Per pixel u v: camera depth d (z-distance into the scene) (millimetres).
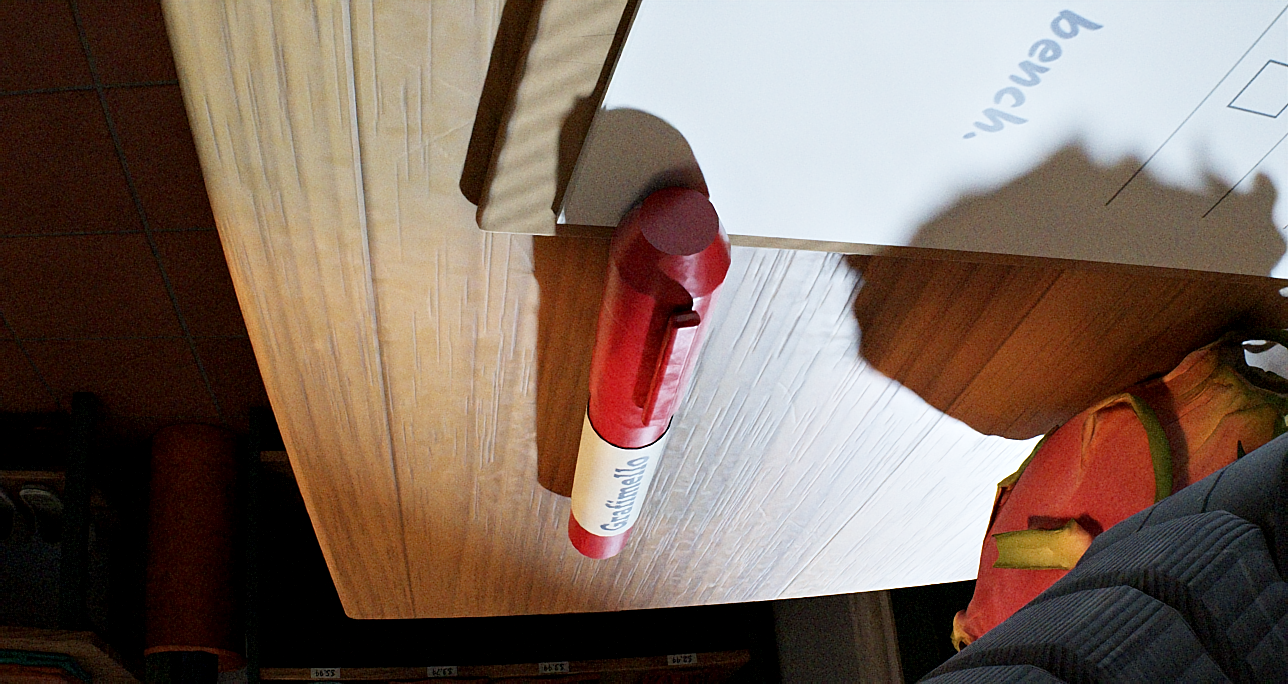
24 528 1893
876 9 123
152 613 1852
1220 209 167
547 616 2040
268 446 1961
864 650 1483
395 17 124
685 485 263
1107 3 124
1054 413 251
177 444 1985
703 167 146
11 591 2006
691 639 2166
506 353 198
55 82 1186
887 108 139
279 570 2090
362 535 275
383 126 141
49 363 1760
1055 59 132
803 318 197
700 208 146
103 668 1808
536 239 167
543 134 139
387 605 333
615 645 2140
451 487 251
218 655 1978
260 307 176
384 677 1788
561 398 216
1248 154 154
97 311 1634
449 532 278
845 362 214
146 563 2091
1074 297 201
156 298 1622
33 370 1776
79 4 1088
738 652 1893
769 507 284
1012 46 130
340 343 189
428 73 133
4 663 1675
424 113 140
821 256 180
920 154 148
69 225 1432
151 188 1389
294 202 153
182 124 1289
